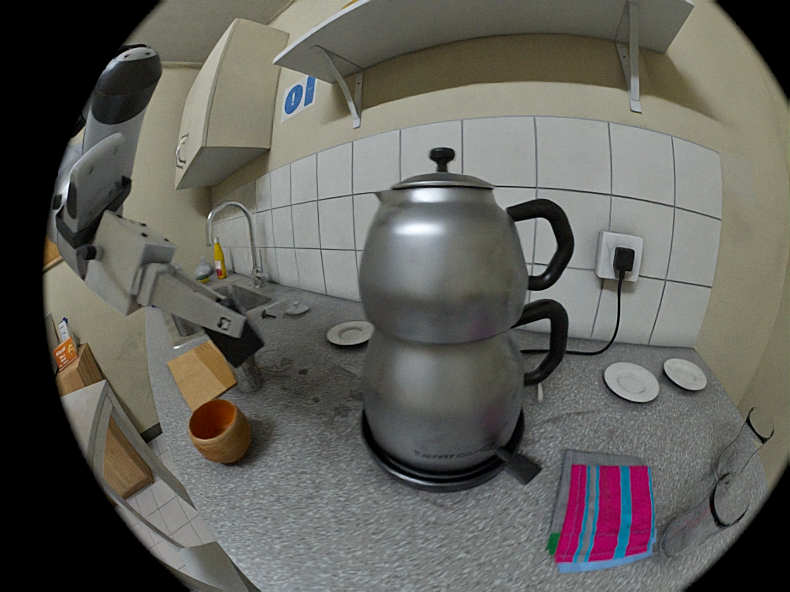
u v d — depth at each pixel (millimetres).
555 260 203
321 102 558
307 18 473
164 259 120
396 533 134
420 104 460
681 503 78
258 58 470
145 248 78
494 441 183
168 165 700
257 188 777
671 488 105
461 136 444
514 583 76
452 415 164
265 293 740
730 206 228
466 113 430
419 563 104
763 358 191
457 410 165
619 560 59
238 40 344
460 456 174
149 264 83
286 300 686
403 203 162
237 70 423
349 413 285
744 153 156
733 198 218
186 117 539
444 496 177
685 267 320
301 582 59
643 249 358
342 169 581
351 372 374
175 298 106
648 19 114
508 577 83
